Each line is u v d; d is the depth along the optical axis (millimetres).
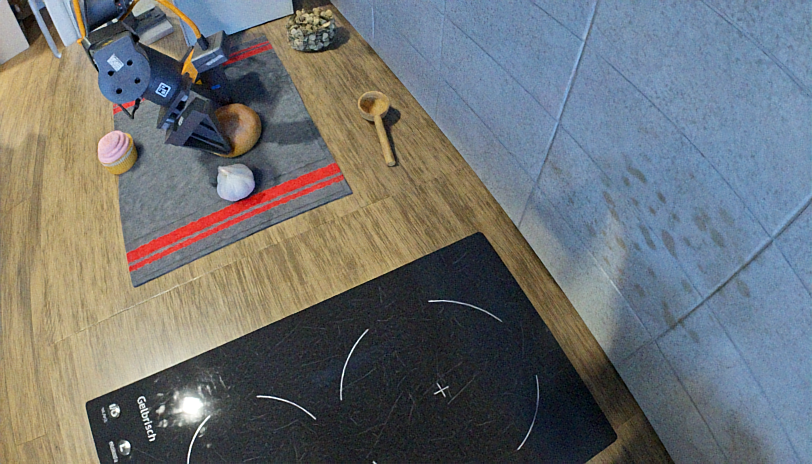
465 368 459
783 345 233
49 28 2616
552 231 479
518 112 444
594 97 335
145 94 479
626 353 428
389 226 553
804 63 158
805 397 218
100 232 544
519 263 529
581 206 414
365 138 628
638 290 377
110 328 473
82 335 465
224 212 556
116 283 504
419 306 494
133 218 551
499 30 408
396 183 587
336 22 789
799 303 213
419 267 519
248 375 449
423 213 563
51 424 1178
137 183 582
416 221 557
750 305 257
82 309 483
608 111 328
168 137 502
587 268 443
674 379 364
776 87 183
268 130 631
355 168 599
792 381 229
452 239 545
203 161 601
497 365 460
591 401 437
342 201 571
